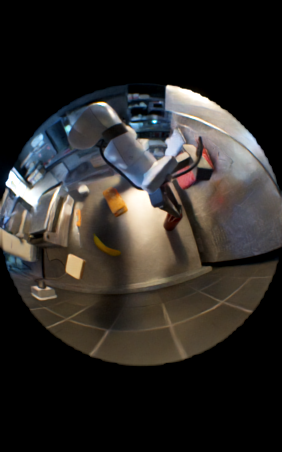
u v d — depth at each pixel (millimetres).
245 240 165
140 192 555
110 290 297
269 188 59
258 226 115
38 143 1181
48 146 1679
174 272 388
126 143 126
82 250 442
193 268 386
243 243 173
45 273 380
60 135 1983
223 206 249
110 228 481
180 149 364
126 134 116
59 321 64
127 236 461
